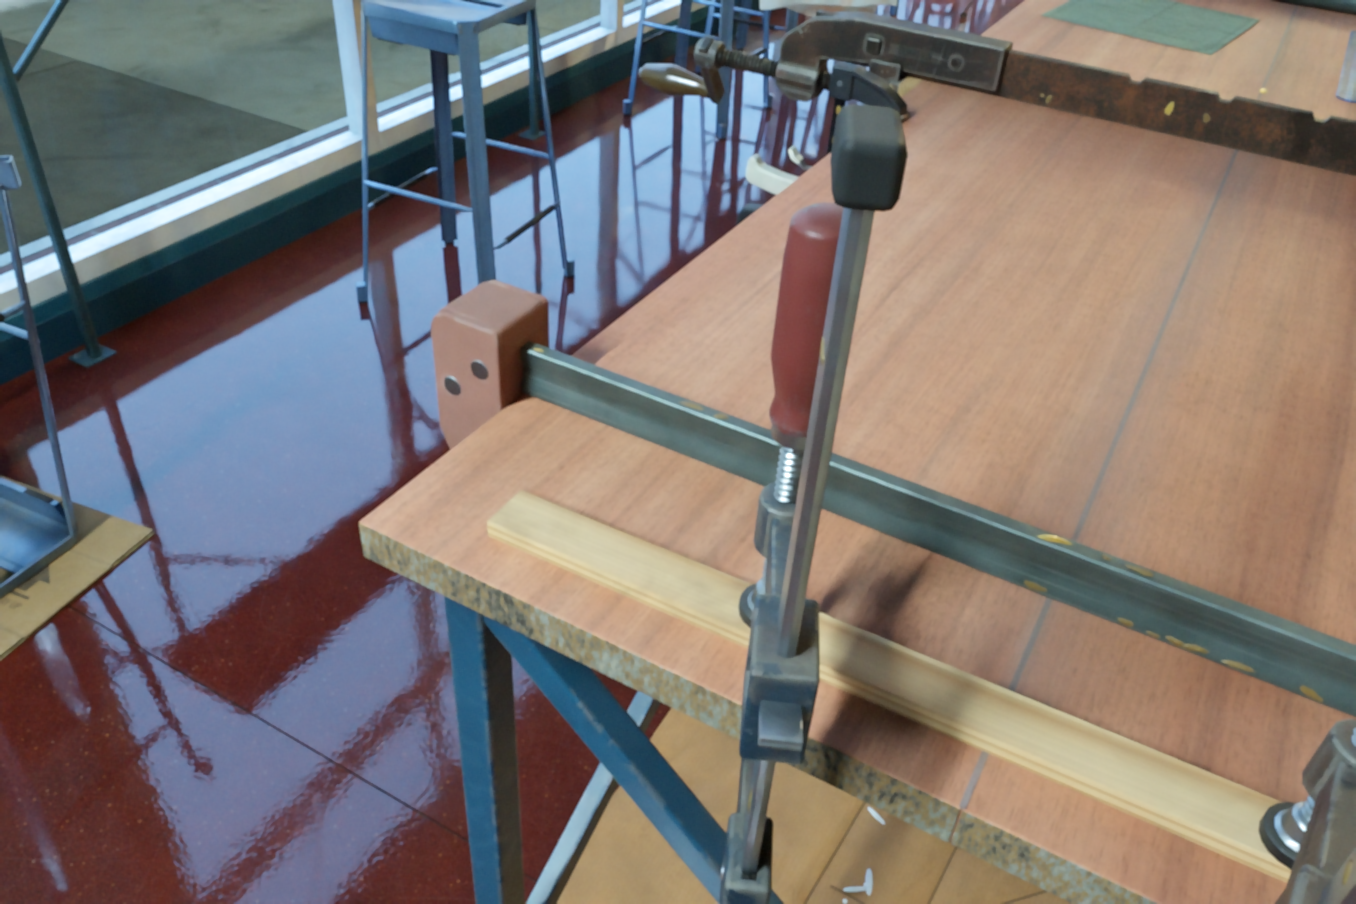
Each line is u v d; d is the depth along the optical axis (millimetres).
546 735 1786
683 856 685
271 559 2078
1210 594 528
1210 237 940
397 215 3288
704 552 583
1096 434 692
